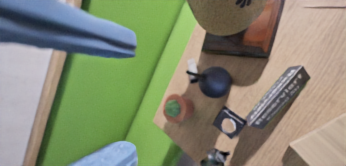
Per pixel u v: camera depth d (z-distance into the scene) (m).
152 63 0.853
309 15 0.261
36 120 0.585
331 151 0.218
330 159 0.218
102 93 0.717
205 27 0.252
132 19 0.651
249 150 0.296
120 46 0.057
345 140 0.211
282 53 0.280
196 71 0.386
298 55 0.265
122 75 0.749
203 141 0.358
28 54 0.515
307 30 0.261
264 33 0.273
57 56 0.500
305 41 0.261
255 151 0.290
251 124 0.251
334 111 0.231
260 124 0.267
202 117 0.366
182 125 0.399
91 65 0.620
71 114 0.657
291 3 0.279
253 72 0.307
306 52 0.258
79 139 0.747
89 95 0.675
